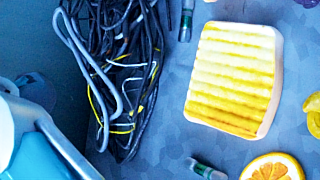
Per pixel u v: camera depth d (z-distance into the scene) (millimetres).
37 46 507
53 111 535
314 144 330
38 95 72
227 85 378
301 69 348
